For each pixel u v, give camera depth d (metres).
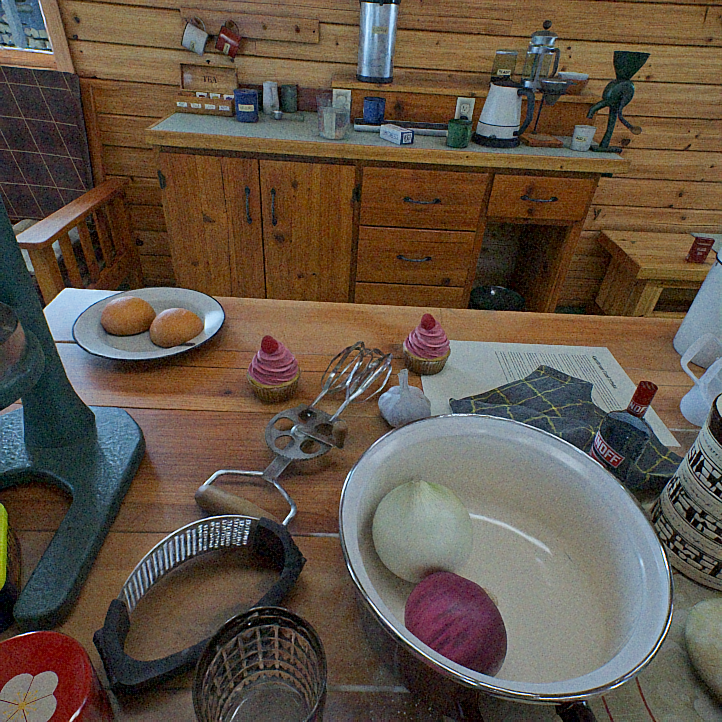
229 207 1.891
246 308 0.804
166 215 1.928
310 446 0.565
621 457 0.454
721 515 0.421
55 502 0.486
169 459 0.537
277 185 1.845
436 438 0.459
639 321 0.850
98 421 0.544
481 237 1.991
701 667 0.381
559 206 1.903
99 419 0.546
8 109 1.999
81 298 0.796
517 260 2.604
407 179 1.837
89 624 0.398
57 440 0.507
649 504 0.528
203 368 0.670
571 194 1.878
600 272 2.686
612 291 2.517
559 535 0.464
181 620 0.403
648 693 0.383
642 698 0.380
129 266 2.362
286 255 2.004
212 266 2.029
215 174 1.821
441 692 0.329
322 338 0.747
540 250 2.314
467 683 0.283
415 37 2.067
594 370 0.722
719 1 2.023
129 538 0.459
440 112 2.033
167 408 0.603
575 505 0.438
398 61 2.115
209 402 0.616
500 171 1.846
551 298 2.154
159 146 1.785
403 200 1.882
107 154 2.318
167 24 2.038
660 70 2.152
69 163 2.077
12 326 0.402
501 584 0.441
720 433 0.407
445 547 0.391
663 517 0.473
